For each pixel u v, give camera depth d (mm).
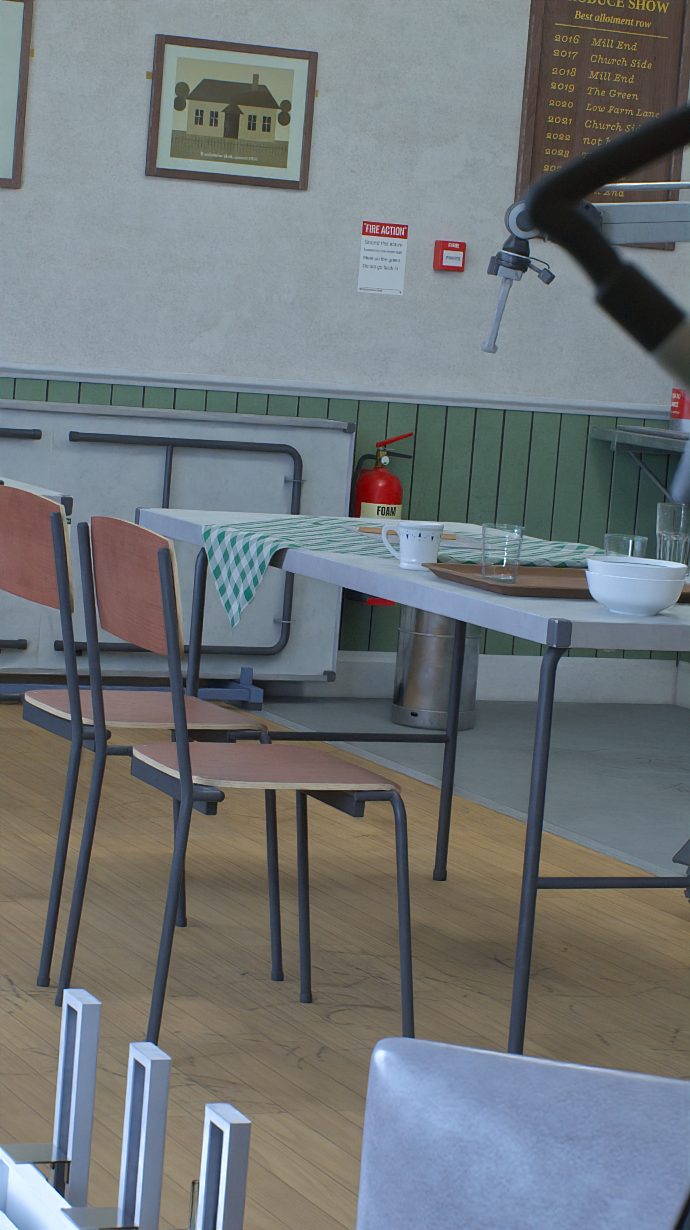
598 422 9774
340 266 9360
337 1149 4473
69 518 8887
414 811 7494
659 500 9898
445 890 6516
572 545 6197
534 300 9638
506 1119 1990
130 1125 2501
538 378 9677
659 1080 1998
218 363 9240
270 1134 4524
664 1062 5156
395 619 9573
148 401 9160
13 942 5677
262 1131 4537
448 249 9448
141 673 9010
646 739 9109
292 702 9302
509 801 7761
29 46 8863
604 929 6236
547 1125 1979
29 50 8864
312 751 5232
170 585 4738
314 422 9132
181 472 9008
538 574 5440
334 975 5617
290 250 9288
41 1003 5221
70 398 9061
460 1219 1983
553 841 7226
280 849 6841
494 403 9604
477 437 9610
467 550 5972
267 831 5503
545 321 9662
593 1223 1935
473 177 9501
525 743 8822
